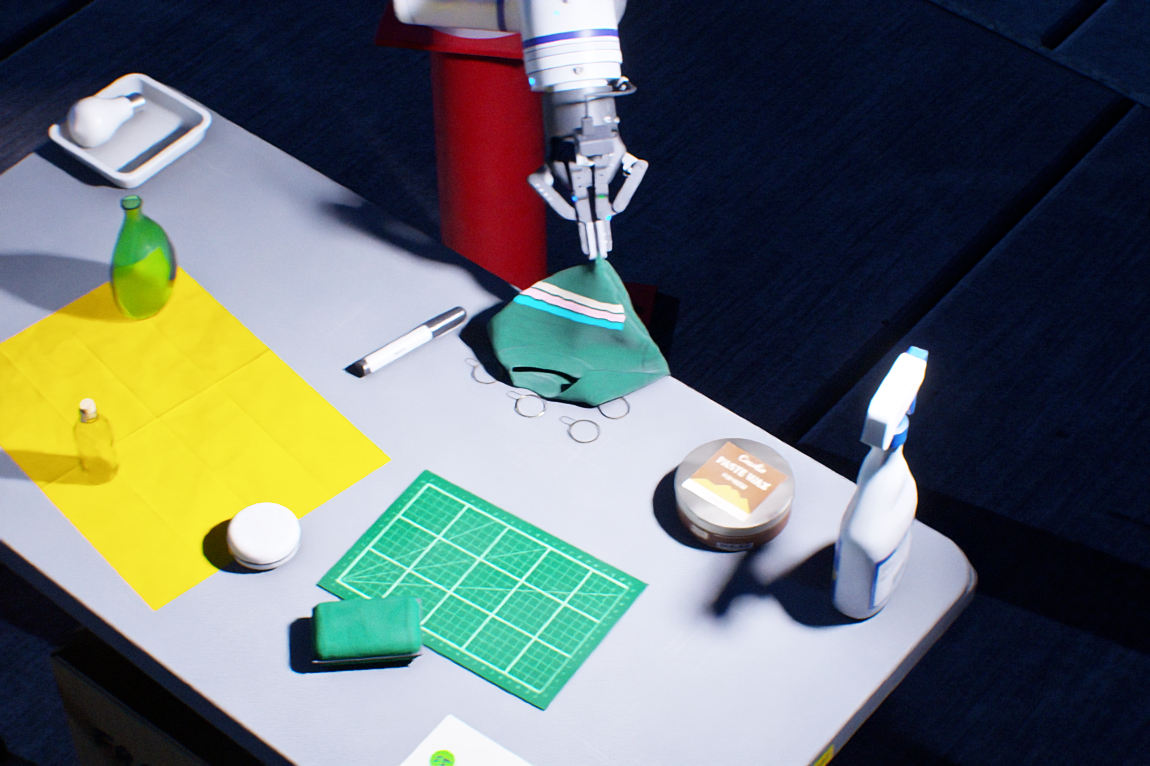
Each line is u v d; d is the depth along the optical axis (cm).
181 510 233.1
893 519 215.7
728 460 232.3
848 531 215.9
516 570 227.4
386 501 233.9
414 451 238.6
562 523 231.9
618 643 221.5
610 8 238.5
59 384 245.3
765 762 211.9
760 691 217.5
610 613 223.7
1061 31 408.9
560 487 235.1
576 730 214.5
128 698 299.7
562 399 243.5
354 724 215.0
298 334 250.3
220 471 236.7
